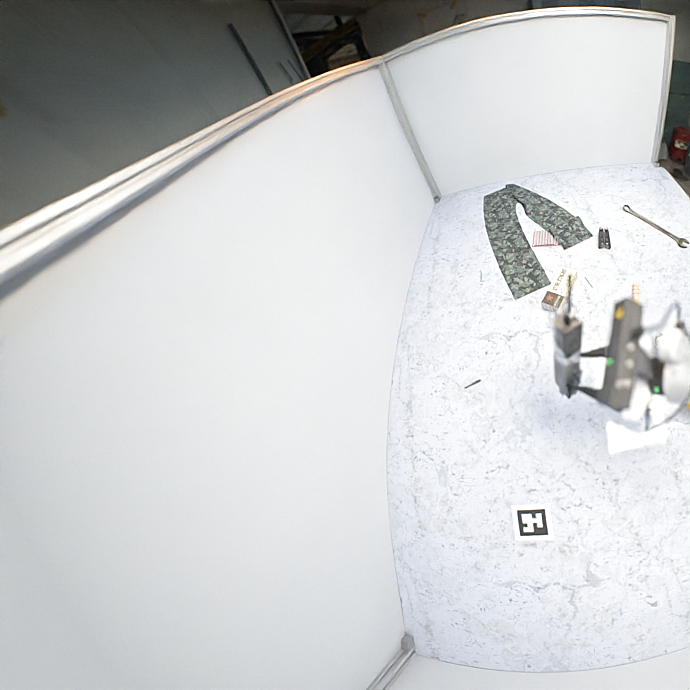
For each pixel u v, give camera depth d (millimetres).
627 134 1085
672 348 260
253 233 233
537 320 739
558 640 202
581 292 781
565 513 429
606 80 853
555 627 228
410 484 468
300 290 363
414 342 726
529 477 488
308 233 394
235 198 181
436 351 703
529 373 646
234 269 190
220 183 144
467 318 764
